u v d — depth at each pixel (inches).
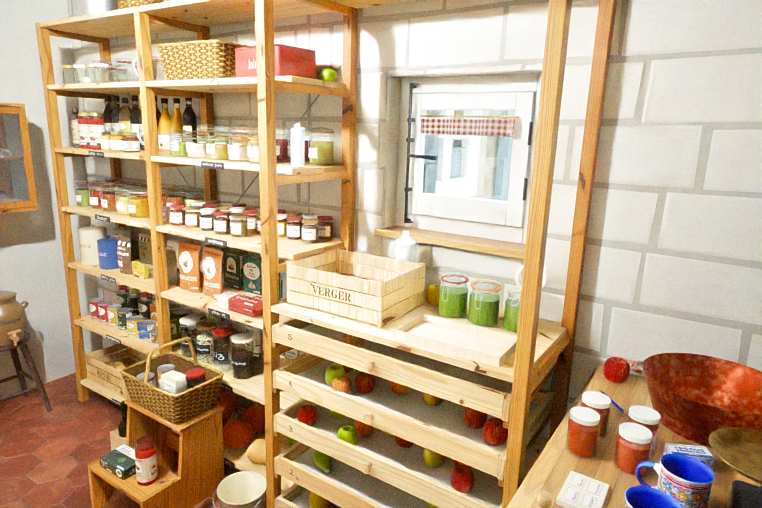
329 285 76.23
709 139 58.21
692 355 60.60
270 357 75.60
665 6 58.32
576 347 70.44
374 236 85.91
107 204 108.26
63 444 108.23
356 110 83.69
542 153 48.93
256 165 78.61
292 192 94.54
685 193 60.34
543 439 73.59
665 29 58.67
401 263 76.53
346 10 78.35
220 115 101.66
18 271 124.13
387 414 65.20
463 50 72.06
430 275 81.23
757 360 59.27
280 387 75.67
